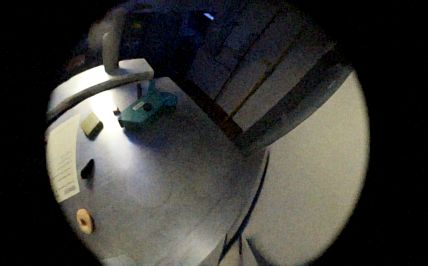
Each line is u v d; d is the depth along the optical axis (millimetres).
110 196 97
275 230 63
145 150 193
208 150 280
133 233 79
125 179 136
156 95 244
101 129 144
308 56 408
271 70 977
